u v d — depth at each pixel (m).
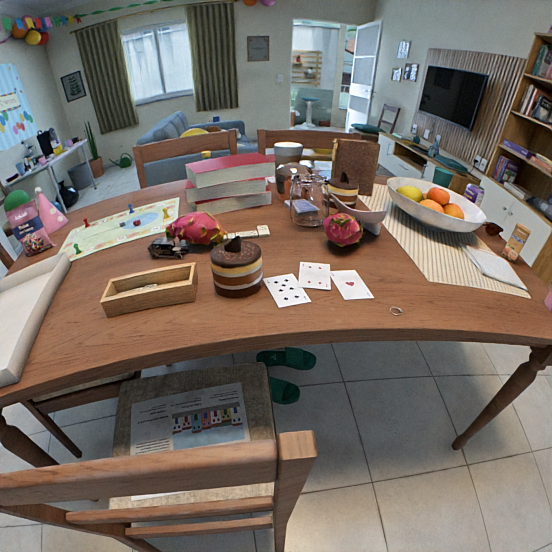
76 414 1.294
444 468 1.213
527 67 0.523
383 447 1.244
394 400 1.330
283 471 0.276
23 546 1.052
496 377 1.413
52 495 0.280
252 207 0.667
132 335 0.477
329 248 0.580
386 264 0.565
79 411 1.300
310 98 3.517
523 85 0.644
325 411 1.301
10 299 0.555
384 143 2.222
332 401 1.320
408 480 1.193
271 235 0.599
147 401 0.787
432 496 1.168
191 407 0.780
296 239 0.593
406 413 1.306
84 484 0.255
